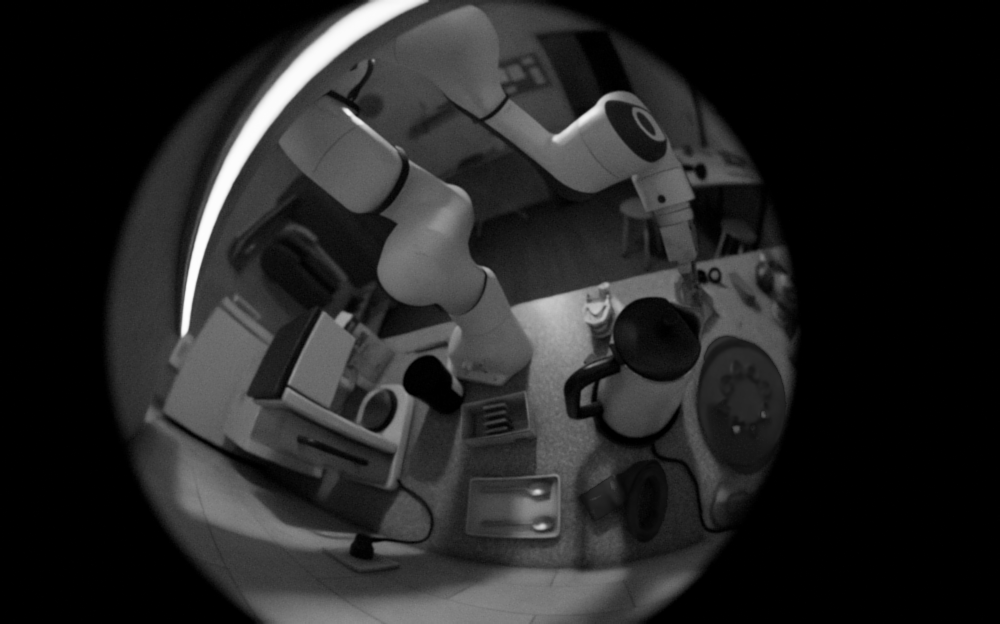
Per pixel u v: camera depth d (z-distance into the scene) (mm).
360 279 2614
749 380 210
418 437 549
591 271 1716
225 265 1350
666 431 277
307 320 391
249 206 1534
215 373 694
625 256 1614
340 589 130
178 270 123
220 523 136
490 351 483
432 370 491
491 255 2506
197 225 92
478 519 367
